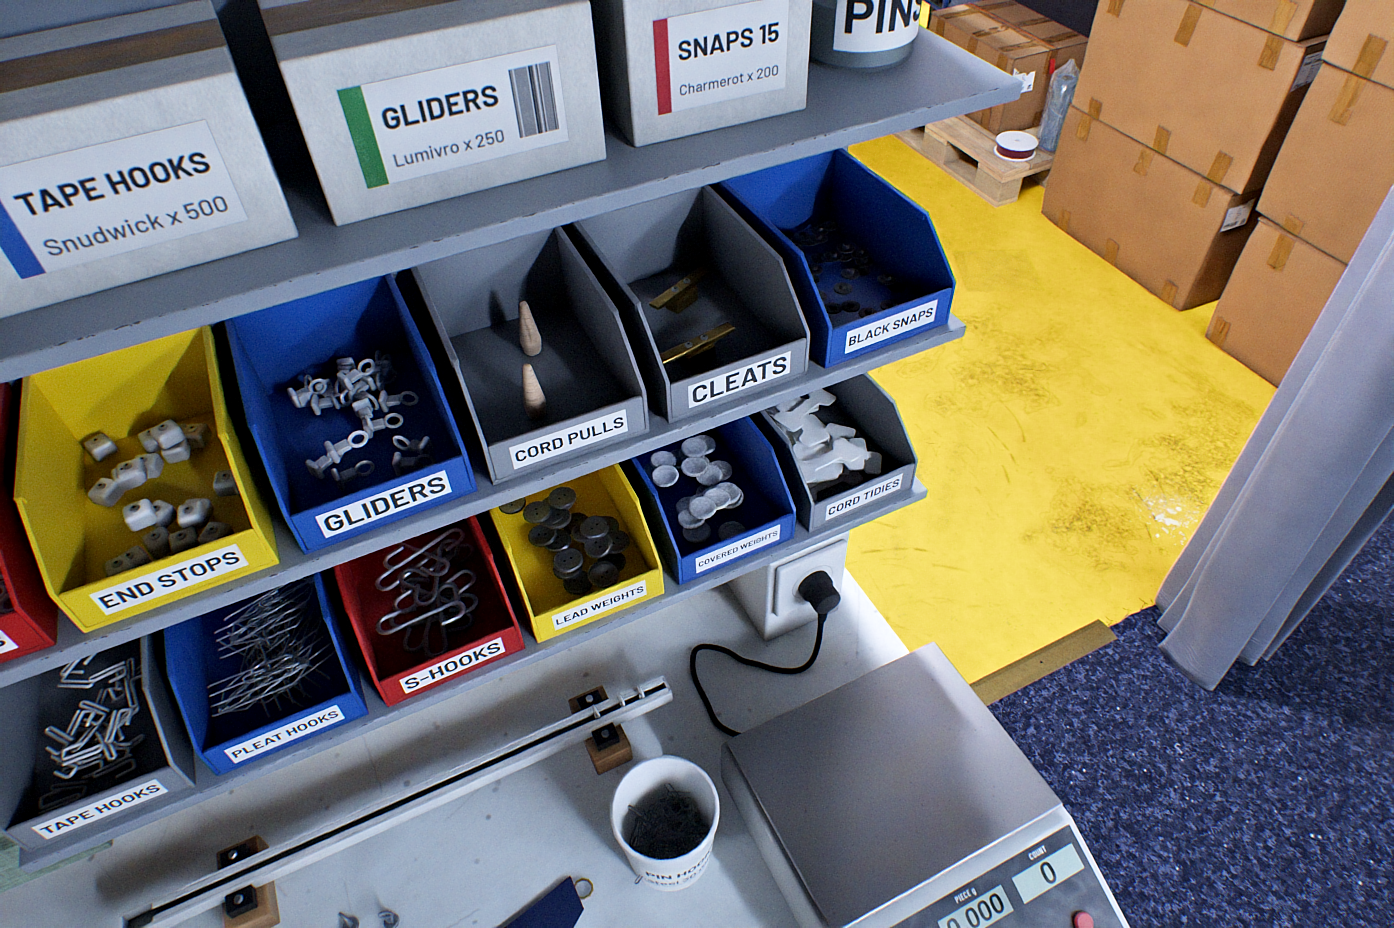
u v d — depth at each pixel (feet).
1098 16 9.070
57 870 2.867
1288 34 7.451
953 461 8.023
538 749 2.949
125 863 2.877
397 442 1.962
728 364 2.015
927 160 11.833
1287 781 5.897
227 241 1.443
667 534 2.418
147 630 1.731
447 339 1.899
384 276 2.084
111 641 1.709
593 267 2.186
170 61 1.333
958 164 11.590
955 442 8.188
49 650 1.676
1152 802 5.835
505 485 1.933
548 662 3.349
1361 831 5.653
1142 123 9.032
